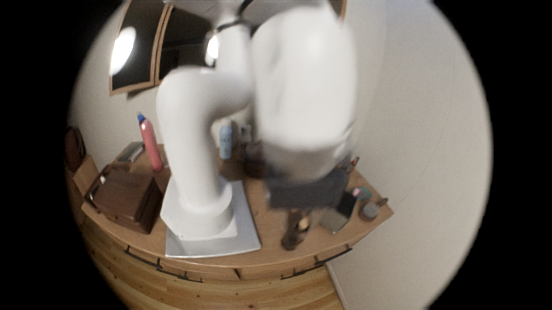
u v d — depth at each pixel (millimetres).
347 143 84
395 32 275
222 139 410
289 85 58
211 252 176
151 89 305
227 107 159
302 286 581
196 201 167
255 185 378
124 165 249
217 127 473
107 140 281
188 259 151
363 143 631
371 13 270
